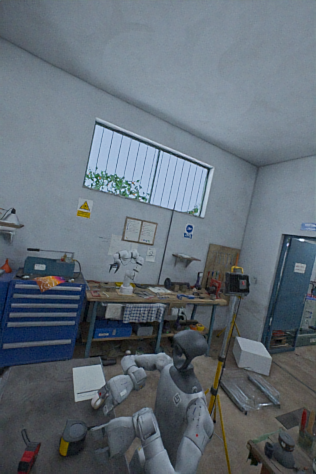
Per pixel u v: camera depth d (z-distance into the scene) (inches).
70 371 41.72
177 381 31.20
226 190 145.09
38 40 80.81
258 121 101.35
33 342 79.67
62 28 73.27
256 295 139.76
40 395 35.31
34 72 89.66
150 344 117.53
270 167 147.05
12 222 84.40
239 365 114.42
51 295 80.48
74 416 32.87
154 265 126.45
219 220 145.32
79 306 86.22
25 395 34.84
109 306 85.21
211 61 73.25
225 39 64.74
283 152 126.71
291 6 53.60
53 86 93.14
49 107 93.32
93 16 66.55
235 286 62.95
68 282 84.93
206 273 143.80
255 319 137.34
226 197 145.81
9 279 81.28
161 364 35.80
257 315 136.58
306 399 100.34
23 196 92.74
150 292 107.25
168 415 29.51
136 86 94.14
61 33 75.33
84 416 33.17
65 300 83.48
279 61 68.46
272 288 133.79
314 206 117.26
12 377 37.82
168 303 102.63
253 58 69.09
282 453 47.34
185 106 101.33
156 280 128.28
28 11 70.08
